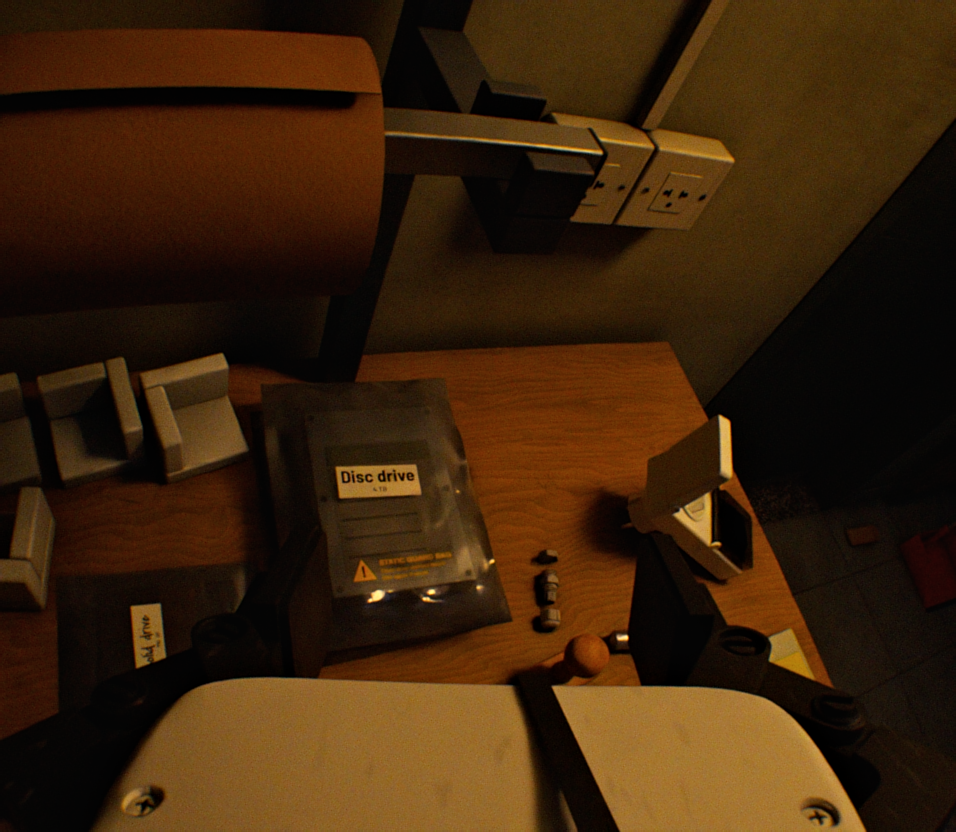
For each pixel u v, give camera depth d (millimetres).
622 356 765
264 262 235
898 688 1644
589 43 446
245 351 616
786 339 915
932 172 674
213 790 77
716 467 529
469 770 83
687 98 513
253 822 72
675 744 89
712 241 687
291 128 213
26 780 92
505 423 663
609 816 71
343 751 86
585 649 484
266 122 209
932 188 889
